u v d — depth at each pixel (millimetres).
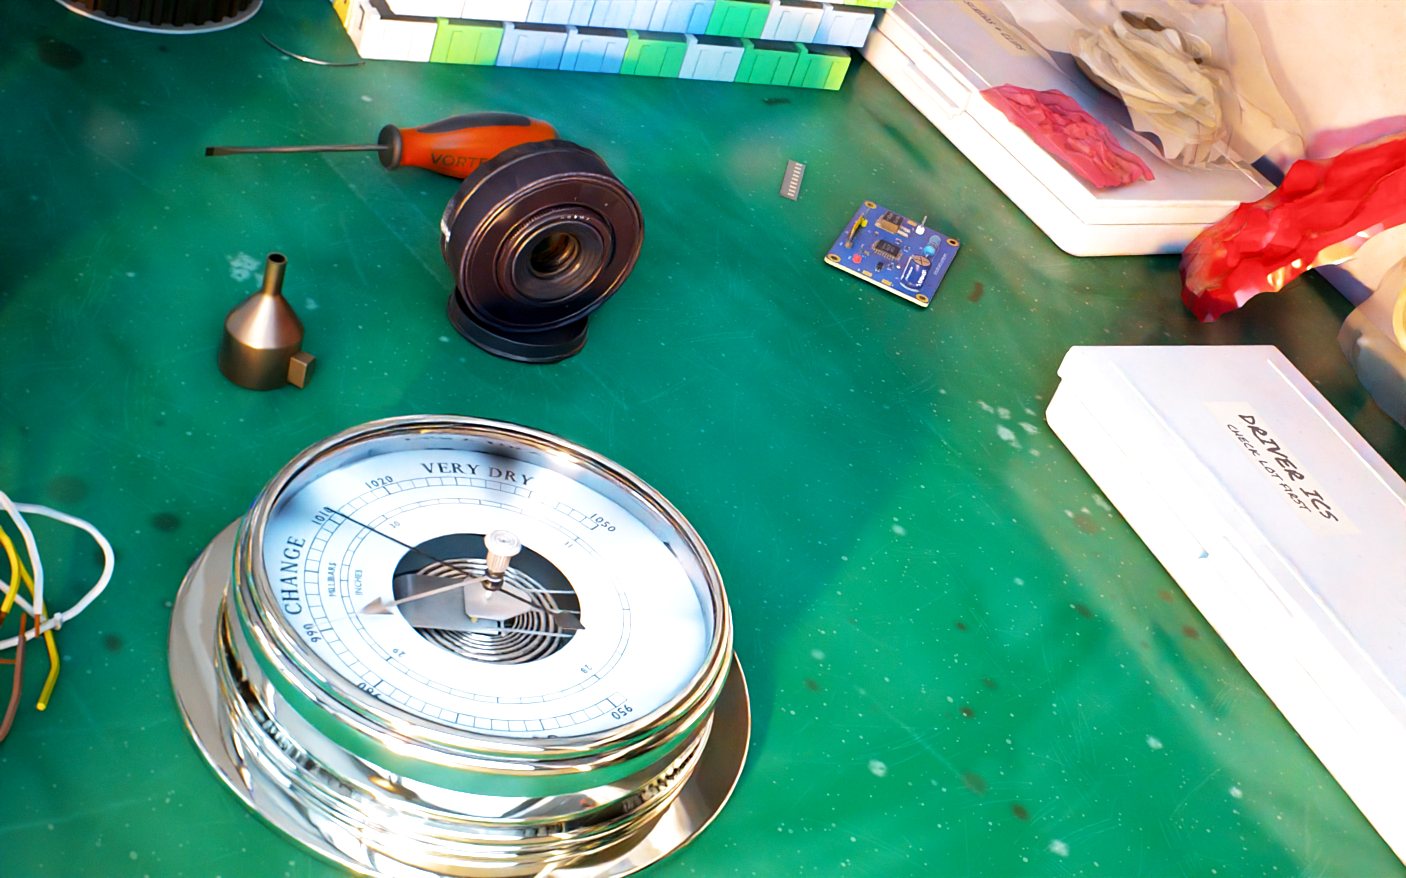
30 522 454
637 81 807
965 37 916
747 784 487
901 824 498
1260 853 547
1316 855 556
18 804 385
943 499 634
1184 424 671
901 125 879
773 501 594
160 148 617
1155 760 563
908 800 506
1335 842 565
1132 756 561
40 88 617
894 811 501
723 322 671
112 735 412
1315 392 737
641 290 666
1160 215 848
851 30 873
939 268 765
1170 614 631
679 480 583
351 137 673
